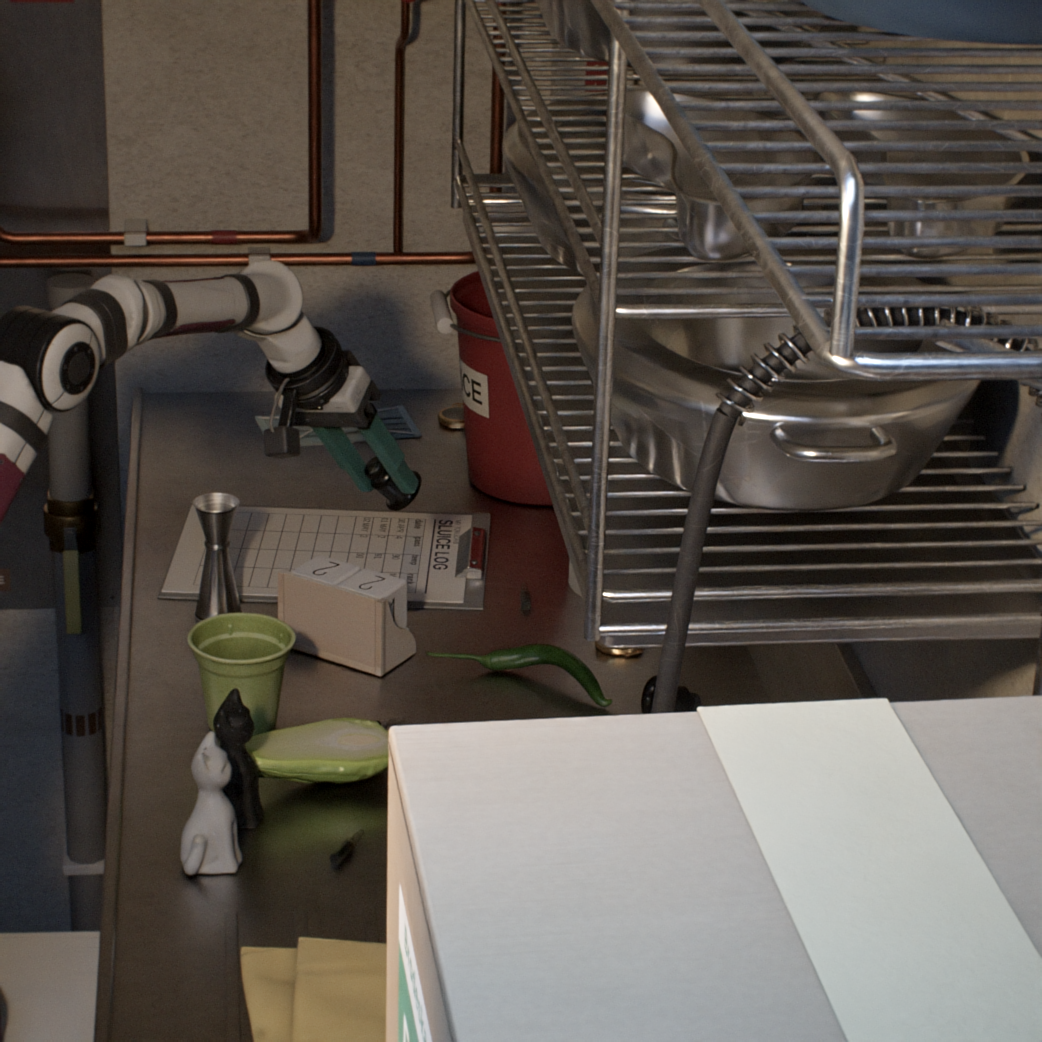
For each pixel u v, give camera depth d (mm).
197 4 2829
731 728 612
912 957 525
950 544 1533
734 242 1448
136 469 2762
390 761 609
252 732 2074
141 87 2859
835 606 1540
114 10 2821
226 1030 1843
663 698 1330
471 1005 506
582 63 2860
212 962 1921
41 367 1892
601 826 570
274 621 2259
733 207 838
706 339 1781
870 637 1495
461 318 2664
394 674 2358
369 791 2161
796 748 604
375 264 2941
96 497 3048
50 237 2857
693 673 2378
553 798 581
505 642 2425
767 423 1496
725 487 1555
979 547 1625
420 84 2894
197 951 1934
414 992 566
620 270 1708
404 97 2898
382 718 2280
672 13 1807
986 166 891
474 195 2048
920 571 1589
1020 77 1618
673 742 606
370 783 2174
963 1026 503
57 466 2950
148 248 2935
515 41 1947
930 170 889
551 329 1865
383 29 2864
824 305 754
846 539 1630
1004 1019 505
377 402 2986
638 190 1596
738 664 2397
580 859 557
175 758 2203
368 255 2937
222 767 1997
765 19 1090
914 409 1512
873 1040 498
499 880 548
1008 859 562
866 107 964
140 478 2760
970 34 1045
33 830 3226
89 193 2897
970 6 1021
